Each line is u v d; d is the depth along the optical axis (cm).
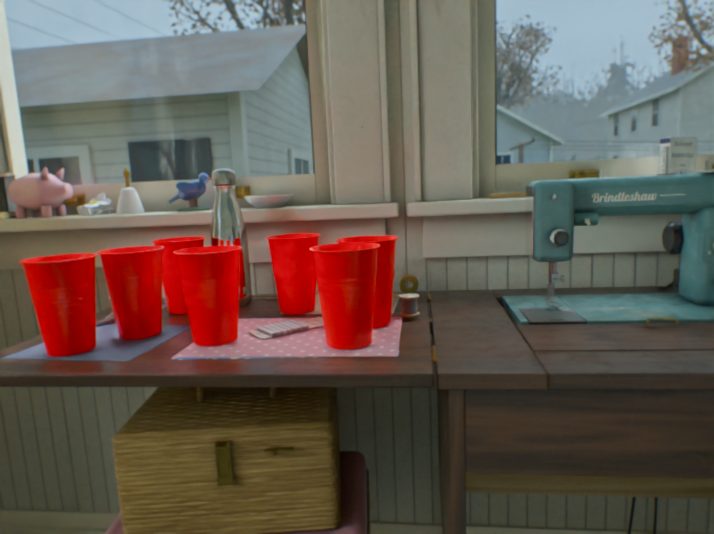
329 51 102.7
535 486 108.1
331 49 102.6
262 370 62.2
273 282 113.6
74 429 125.4
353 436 117.2
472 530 116.3
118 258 74.6
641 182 79.9
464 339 70.9
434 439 115.0
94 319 73.6
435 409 113.9
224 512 75.5
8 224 111.7
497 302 91.7
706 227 79.3
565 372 57.1
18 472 129.2
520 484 108.5
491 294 98.5
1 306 122.4
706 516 110.6
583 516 113.8
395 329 77.0
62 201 113.8
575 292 96.9
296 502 75.8
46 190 110.3
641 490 105.6
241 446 74.2
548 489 107.9
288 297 88.2
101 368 65.6
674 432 57.7
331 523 76.4
